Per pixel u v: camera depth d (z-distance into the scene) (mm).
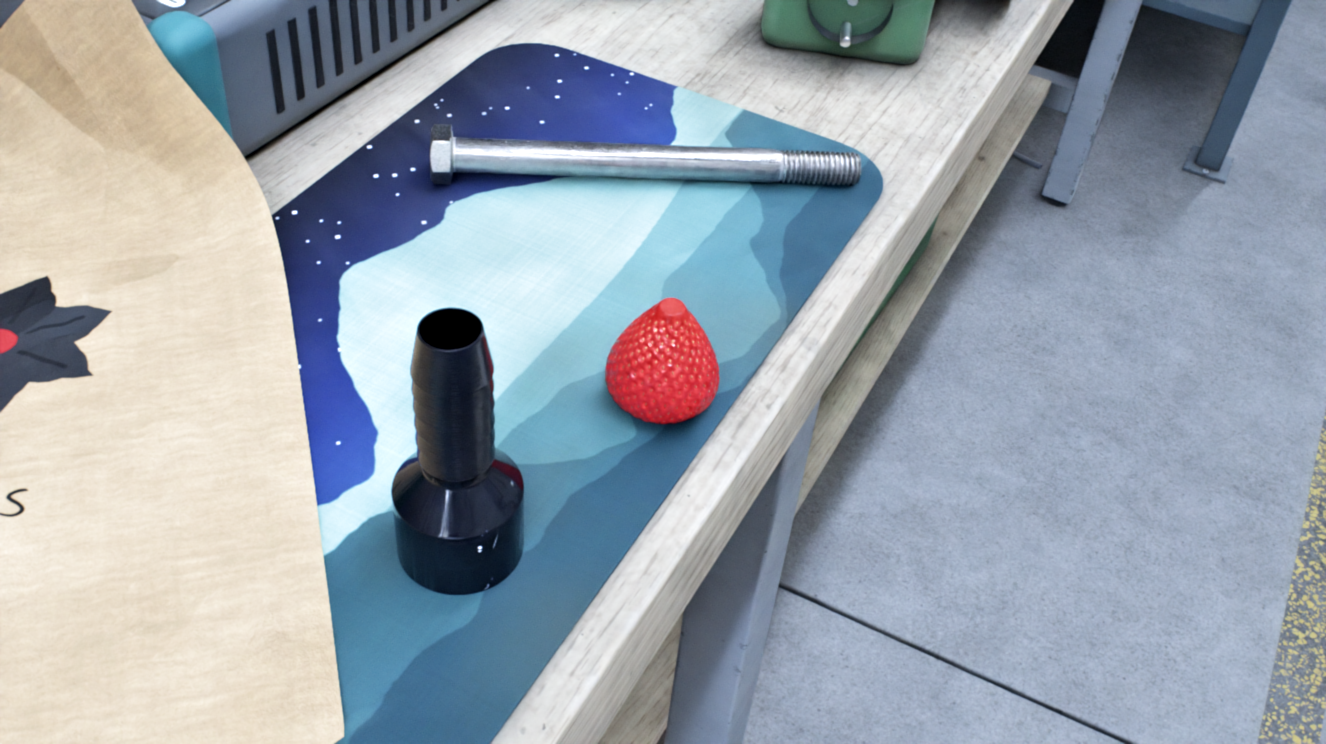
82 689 318
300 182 480
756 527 721
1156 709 1348
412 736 318
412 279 442
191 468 373
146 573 345
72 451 374
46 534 352
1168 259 1918
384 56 530
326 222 461
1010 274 1861
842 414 1343
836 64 571
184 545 353
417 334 305
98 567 345
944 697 1340
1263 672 1391
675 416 390
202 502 364
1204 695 1364
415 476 338
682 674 845
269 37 465
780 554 774
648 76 548
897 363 1706
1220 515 1553
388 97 525
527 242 461
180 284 430
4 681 318
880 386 1671
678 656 835
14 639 327
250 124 476
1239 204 2038
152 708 316
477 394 312
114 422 383
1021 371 1713
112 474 369
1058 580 1463
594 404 406
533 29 573
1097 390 1698
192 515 361
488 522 335
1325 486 1601
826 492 1533
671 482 385
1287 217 2023
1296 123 2236
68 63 452
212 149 445
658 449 394
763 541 726
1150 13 2490
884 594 1431
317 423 391
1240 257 1936
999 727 1319
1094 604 1442
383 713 322
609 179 492
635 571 363
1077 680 1367
